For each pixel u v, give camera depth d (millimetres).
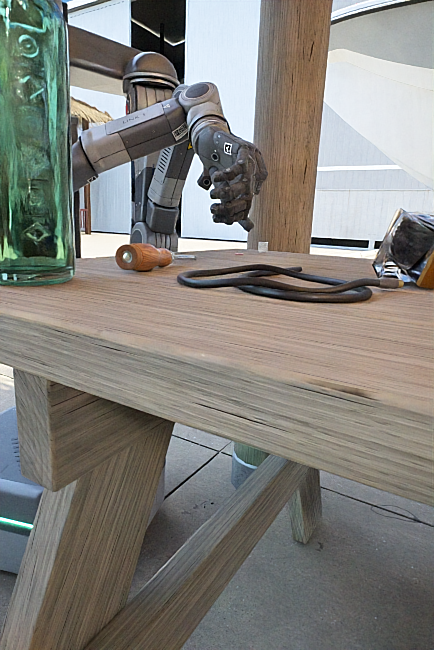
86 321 237
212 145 607
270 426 176
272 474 694
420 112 3185
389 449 152
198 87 677
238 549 598
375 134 3507
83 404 299
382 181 15103
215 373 185
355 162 15449
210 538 547
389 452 152
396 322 268
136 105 929
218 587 558
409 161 3428
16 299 289
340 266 636
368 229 15646
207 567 519
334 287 356
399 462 151
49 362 244
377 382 162
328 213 16286
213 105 649
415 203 14692
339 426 160
